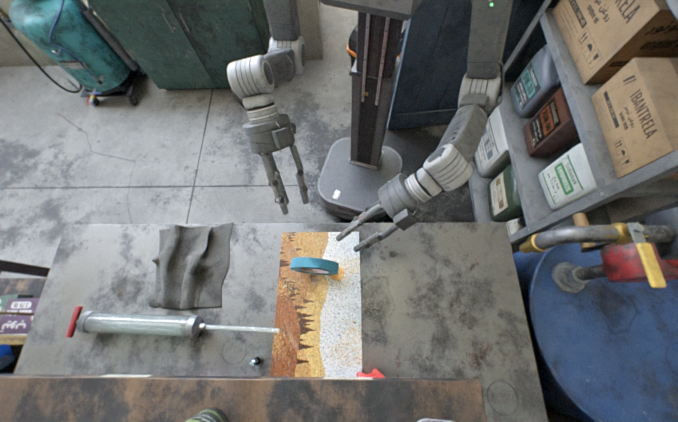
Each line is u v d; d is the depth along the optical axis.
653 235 0.396
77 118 2.184
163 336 0.786
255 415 0.426
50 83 2.315
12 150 2.099
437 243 0.852
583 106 0.971
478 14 0.587
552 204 1.227
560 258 0.860
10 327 1.337
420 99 1.796
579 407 0.719
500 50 0.627
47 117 2.196
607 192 0.860
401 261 0.837
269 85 0.573
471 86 0.709
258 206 1.886
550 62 1.206
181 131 2.113
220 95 2.220
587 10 0.972
